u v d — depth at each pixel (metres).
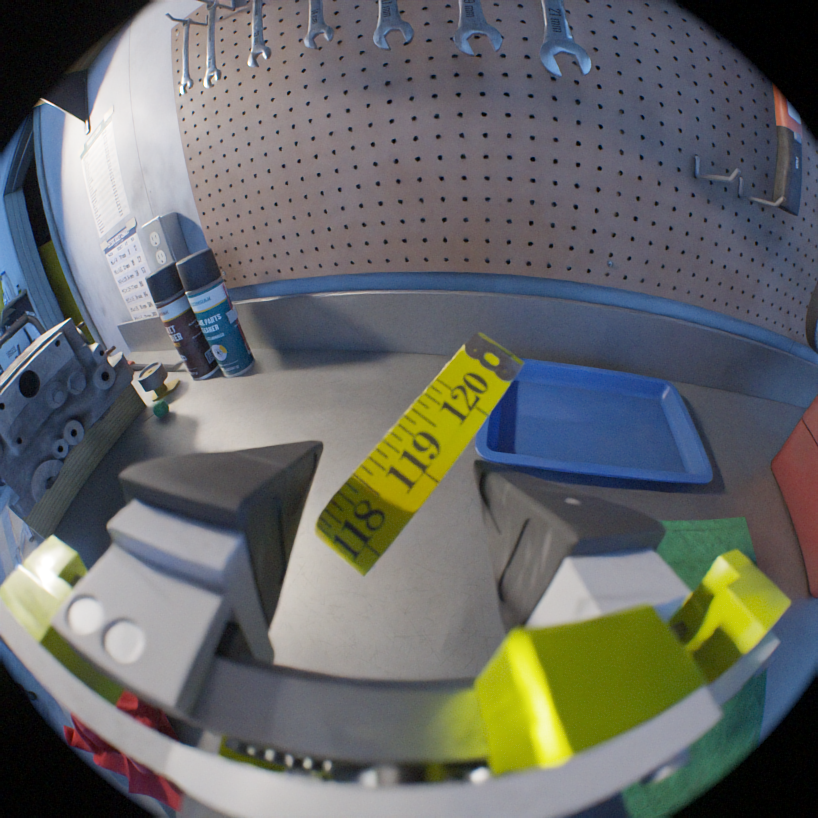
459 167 0.267
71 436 0.227
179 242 0.401
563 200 0.261
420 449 0.085
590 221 0.267
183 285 0.352
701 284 0.257
